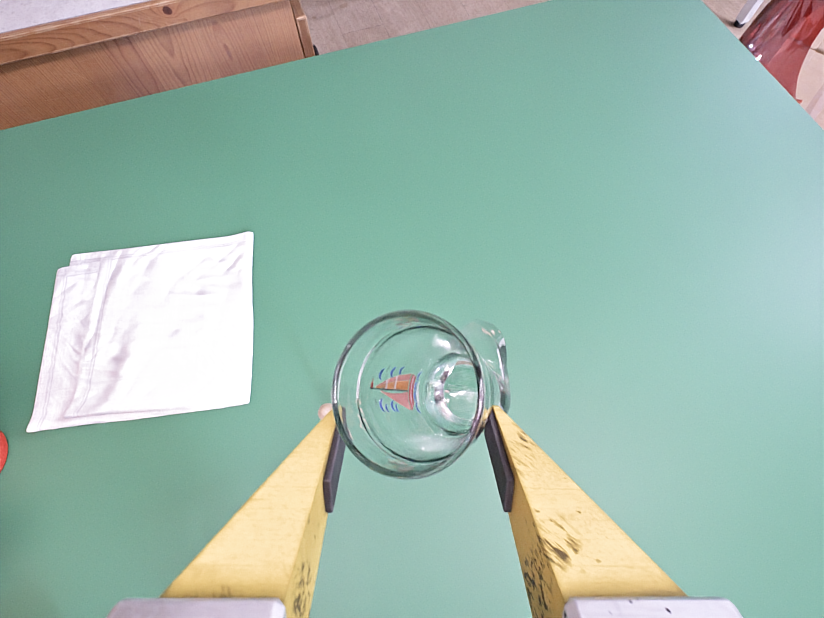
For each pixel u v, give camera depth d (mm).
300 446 120
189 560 348
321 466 112
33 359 416
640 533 351
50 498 367
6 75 634
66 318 430
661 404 391
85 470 376
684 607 72
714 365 405
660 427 384
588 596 77
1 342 424
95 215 481
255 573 82
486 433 140
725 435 380
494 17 604
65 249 464
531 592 97
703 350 411
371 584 340
